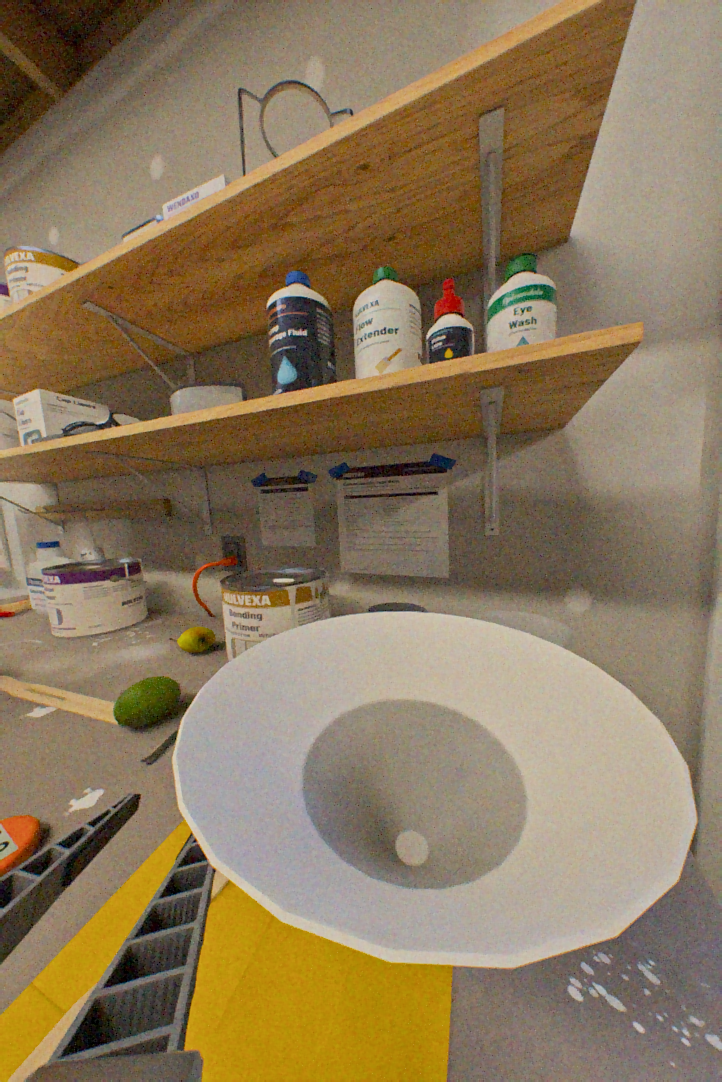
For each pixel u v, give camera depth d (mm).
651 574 453
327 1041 145
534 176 350
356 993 159
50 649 588
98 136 743
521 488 501
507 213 393
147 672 492
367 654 172
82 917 192
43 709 403
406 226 408
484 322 488
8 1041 147
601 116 297
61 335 629
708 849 455
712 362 401
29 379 823
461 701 151
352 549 627
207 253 441
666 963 166
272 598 434
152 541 854
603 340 230
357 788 131
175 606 853
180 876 86
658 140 394
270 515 693
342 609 655
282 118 571
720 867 452
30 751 331
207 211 380
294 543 678
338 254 449
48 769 307
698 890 197
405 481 569
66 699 418
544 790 100
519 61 259
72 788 284
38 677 485
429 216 395
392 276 383
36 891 82
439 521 556
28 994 161
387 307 360
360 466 599
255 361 658
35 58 718
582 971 164
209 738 95
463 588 556
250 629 440
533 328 324
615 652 481
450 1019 150
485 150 321
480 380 282
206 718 101
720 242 385
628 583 464
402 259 461
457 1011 153
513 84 273
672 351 414
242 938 180
